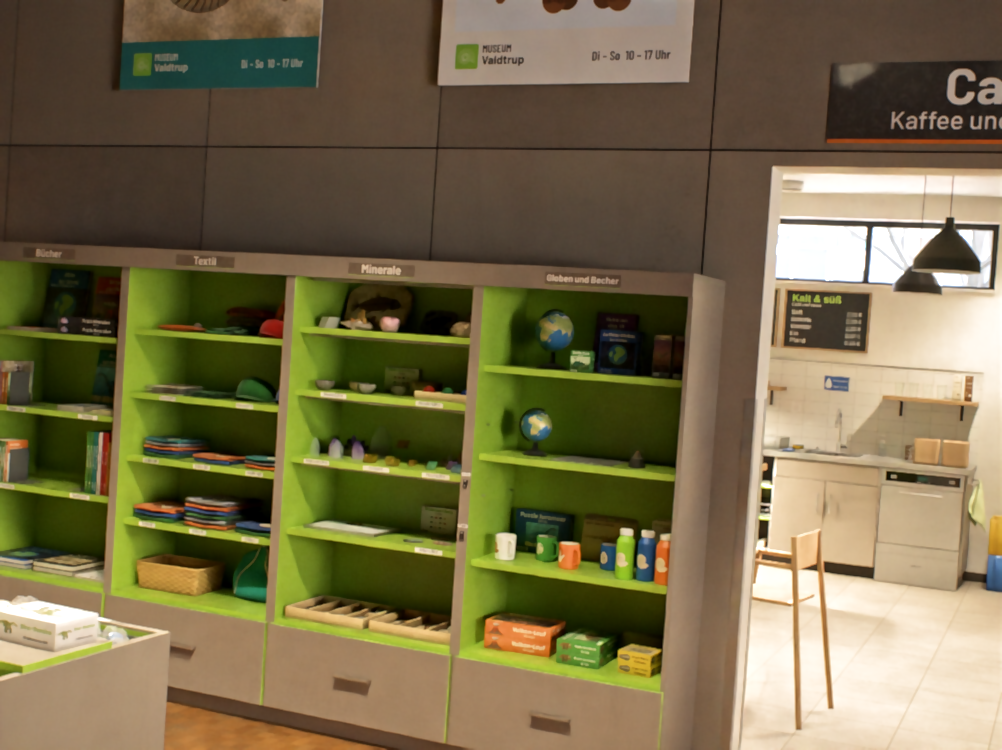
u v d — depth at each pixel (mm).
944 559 9752
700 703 5162
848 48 4932
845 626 8206
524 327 5433
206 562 5958
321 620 5384
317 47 5815
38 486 6027
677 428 5184
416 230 5660
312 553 5654
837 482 10064
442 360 5595
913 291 8720
